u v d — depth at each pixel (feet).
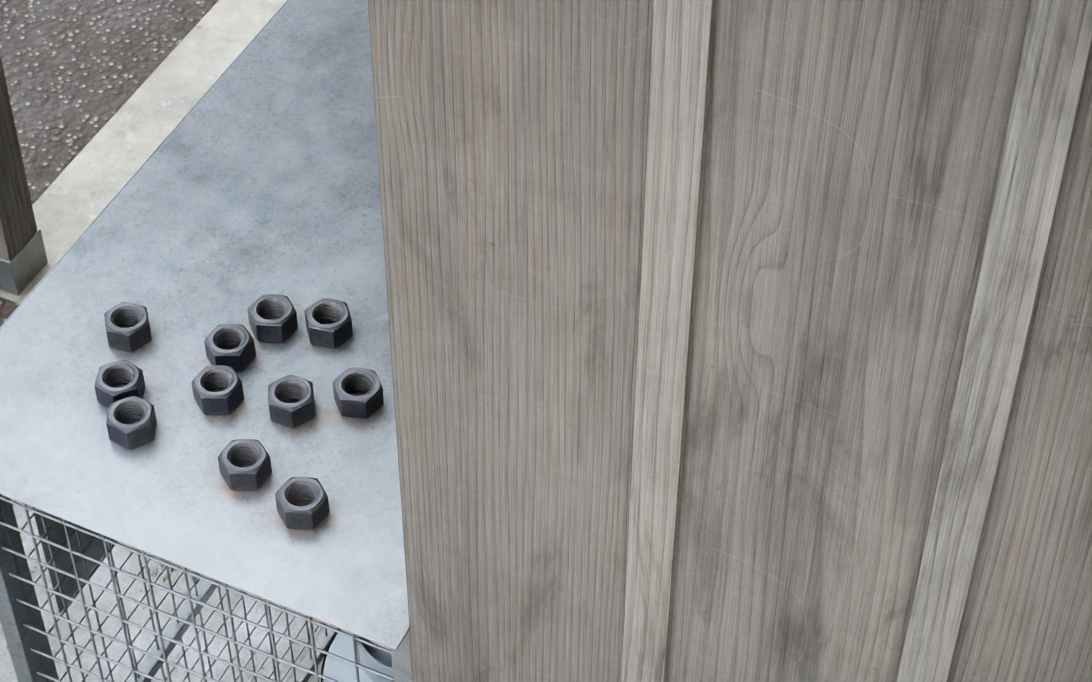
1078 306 5.208
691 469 6.218
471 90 5.598
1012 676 6.220
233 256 8.675
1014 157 4.967
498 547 6.866
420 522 6.956
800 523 6.172
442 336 6.298
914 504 5.917
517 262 5.954
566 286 5.934
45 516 8.111
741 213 5.481
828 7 4.943
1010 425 5.567
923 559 6.014
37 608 8.622
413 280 6.189
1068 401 5.425
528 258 5.925
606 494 6.458
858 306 5.520
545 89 5.486
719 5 5.073
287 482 7.770
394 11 5.528
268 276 8.600
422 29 5.529
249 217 8.824
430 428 6.609
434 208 5.953
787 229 5.450
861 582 6.229
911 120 5.055
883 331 5.540
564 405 6.270
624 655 6.923
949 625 6.152
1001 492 5.742
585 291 5.915
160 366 8.278
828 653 6.512
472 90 5.596
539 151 5.639
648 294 5.783
